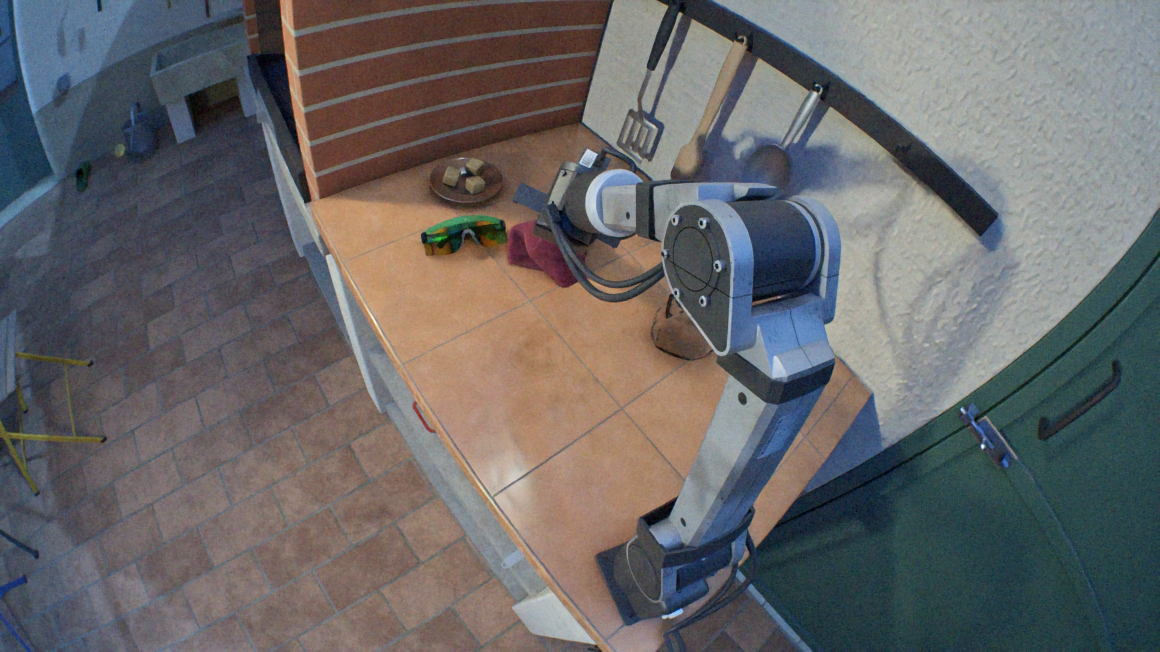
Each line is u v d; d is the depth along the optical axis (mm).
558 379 616
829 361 241
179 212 1669
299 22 473
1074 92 296
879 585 882
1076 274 384
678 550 333
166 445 1131
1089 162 317
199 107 2125
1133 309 312
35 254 1284
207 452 1170
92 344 1205
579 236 456
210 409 1251
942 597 734
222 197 1775
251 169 1917
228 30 1889
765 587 1245
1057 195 375
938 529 711
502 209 785
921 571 770
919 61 458
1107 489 385
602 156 538
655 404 625
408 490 1292
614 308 708
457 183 793
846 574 962
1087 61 257
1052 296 425
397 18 567
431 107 736
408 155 782
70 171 1608
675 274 261
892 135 517
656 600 361
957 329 568
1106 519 384
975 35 377
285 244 1705
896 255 611
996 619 614
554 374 619
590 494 533
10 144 1136
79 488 911
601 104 953
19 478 777
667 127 851
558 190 445
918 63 460
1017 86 363
